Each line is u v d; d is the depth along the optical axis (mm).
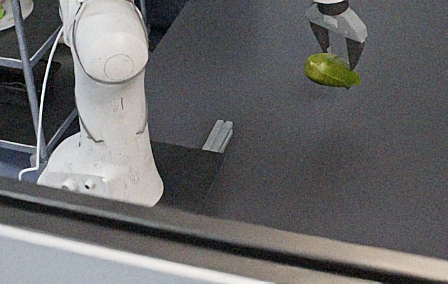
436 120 1794
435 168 1679
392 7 2148
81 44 1309
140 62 1319
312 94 1877
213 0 2198
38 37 2738
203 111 1843
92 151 1495
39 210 523
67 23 1373
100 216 509
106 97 1399
